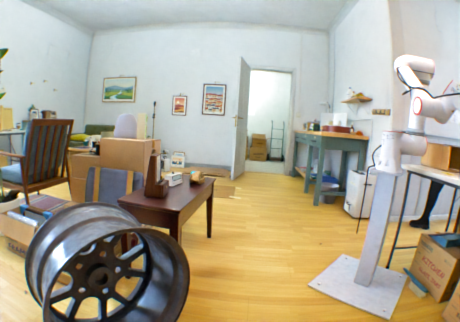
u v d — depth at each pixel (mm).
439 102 722
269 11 3803
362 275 1181
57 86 3951
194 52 4611
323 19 3810
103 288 760
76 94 4589
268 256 1588
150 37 4658
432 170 1085
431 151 1211
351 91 3052
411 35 2010
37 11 2936
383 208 1121
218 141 4741
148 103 4797
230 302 1087
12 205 1269
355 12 2943
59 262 534
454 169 1190
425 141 1031
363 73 2836
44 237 622
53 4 3073
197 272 1341
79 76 4592
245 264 1472
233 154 3877
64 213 709
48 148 1795
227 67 4584
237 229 2031
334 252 1637
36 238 621
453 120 2044
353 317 928
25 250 1065
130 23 4433
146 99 4793
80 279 713
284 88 6646
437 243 1056
